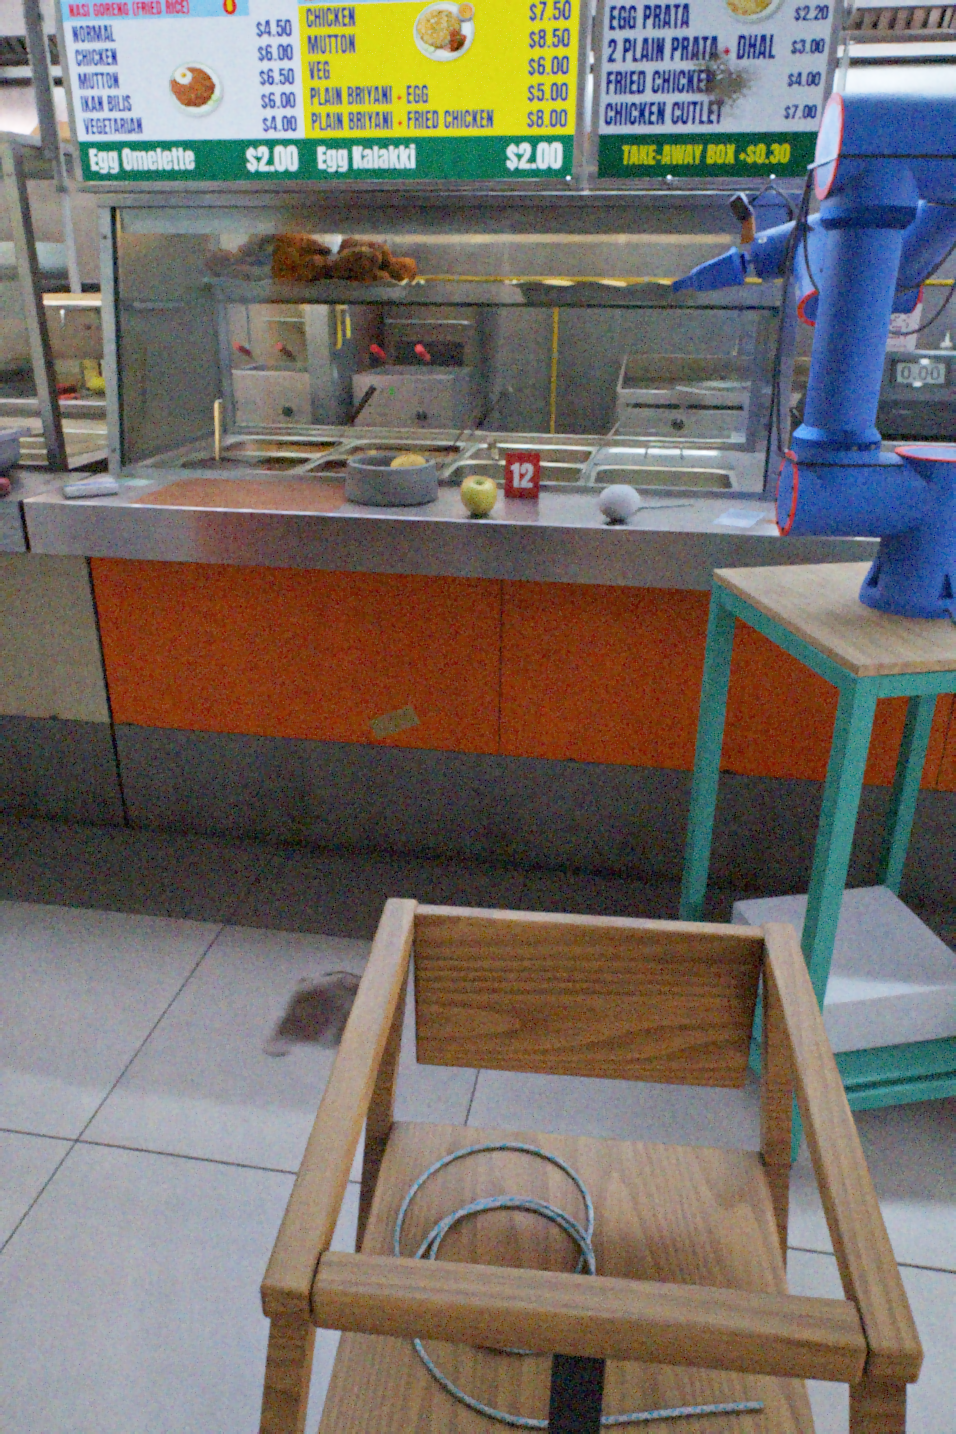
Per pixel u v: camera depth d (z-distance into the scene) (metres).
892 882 1.922
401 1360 0.776
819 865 1.368
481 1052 0.924
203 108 1.960
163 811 2.496
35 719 2.455
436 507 1.976
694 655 2.117
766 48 1.770
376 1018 0.750
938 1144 1.629
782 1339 0.527
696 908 1.856
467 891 2.286
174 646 2.318
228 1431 1.219
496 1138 0.976
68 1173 1.566
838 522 1.388
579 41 1.810
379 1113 0.967
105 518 1.996
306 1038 1.840
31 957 2.057
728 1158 0.956
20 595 2.335
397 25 1.852
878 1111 1.693
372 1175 1.015
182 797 2.470
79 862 2.387
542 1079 1.755
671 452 2.605
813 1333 0.529
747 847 2.263
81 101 1.993
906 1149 1.619
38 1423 1.226
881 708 2.093
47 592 2.320
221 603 2.256
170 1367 1.290
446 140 1.910
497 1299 0.546
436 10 1.832
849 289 1.287
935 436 2.190
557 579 1.888
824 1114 0.668
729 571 1.625
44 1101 1.701
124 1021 1.883
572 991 0.887
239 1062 1.788
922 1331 1.342
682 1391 0.756
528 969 0.883
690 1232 0.882
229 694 2.342
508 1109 1.692
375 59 1.879
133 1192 1.534
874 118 1.204
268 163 1.978
